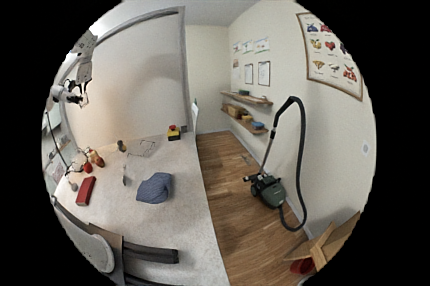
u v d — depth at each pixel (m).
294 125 0.776
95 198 0.221
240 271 0.371
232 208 0.964
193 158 0.452
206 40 1.337
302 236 0.464
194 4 0.435
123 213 0.214
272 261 0.374
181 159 0.449
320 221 0.366
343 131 0.273
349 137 0.222
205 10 0.610
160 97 0.551
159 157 0.465
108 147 0.575
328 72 0.243
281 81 0.772
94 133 0.515
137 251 0.109
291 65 0.563
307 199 0.612
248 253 0.522
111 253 0.061
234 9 0.539
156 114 0.601
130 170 0.387
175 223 0.220
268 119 1.153
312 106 0.524
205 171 1.453
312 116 0.550
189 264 0.123
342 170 0.282
